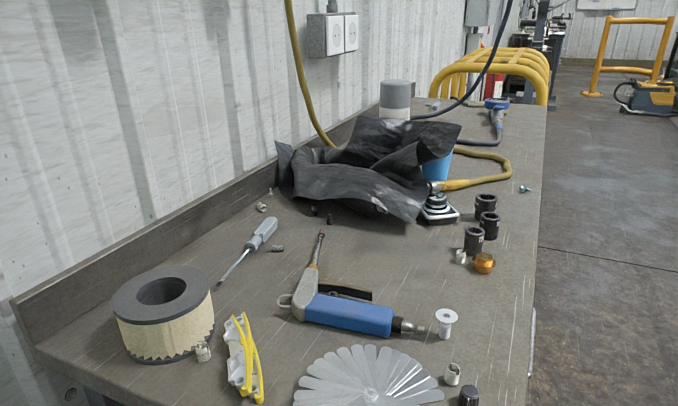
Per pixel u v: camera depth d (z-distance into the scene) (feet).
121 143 1.981
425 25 6.403
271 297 1.801
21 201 1.626
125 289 1.536
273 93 3.026
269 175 2.798
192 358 1.492
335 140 3.657
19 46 1.531
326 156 2.983
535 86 5.674
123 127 1.964
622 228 8.334
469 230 2.079
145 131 2.093
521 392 1.341
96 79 1.817
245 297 1.804
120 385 1.391
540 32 16.767
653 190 10.009
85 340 1.582
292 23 2.603
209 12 2.348
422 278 1.912
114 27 1.785
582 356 5.316
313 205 2.498
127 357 1.501
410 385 1.357
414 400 1.312
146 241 1.948
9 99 1.519
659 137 13.967
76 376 1.500
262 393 1.338
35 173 1.642
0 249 1.584
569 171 11.225
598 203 9.396
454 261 2.035
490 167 3.214
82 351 1.531
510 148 3.635
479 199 2.357
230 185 2.442
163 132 2.196
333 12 3.328
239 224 2.417
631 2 28.487
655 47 28.980
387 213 2.520
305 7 3.223
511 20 19.809
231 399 1.333
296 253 2.122
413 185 2.502
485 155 3.383
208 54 2.395
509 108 5.052
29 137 1.604
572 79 25.077
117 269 1.829
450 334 1.583
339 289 1.771
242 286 1.876
